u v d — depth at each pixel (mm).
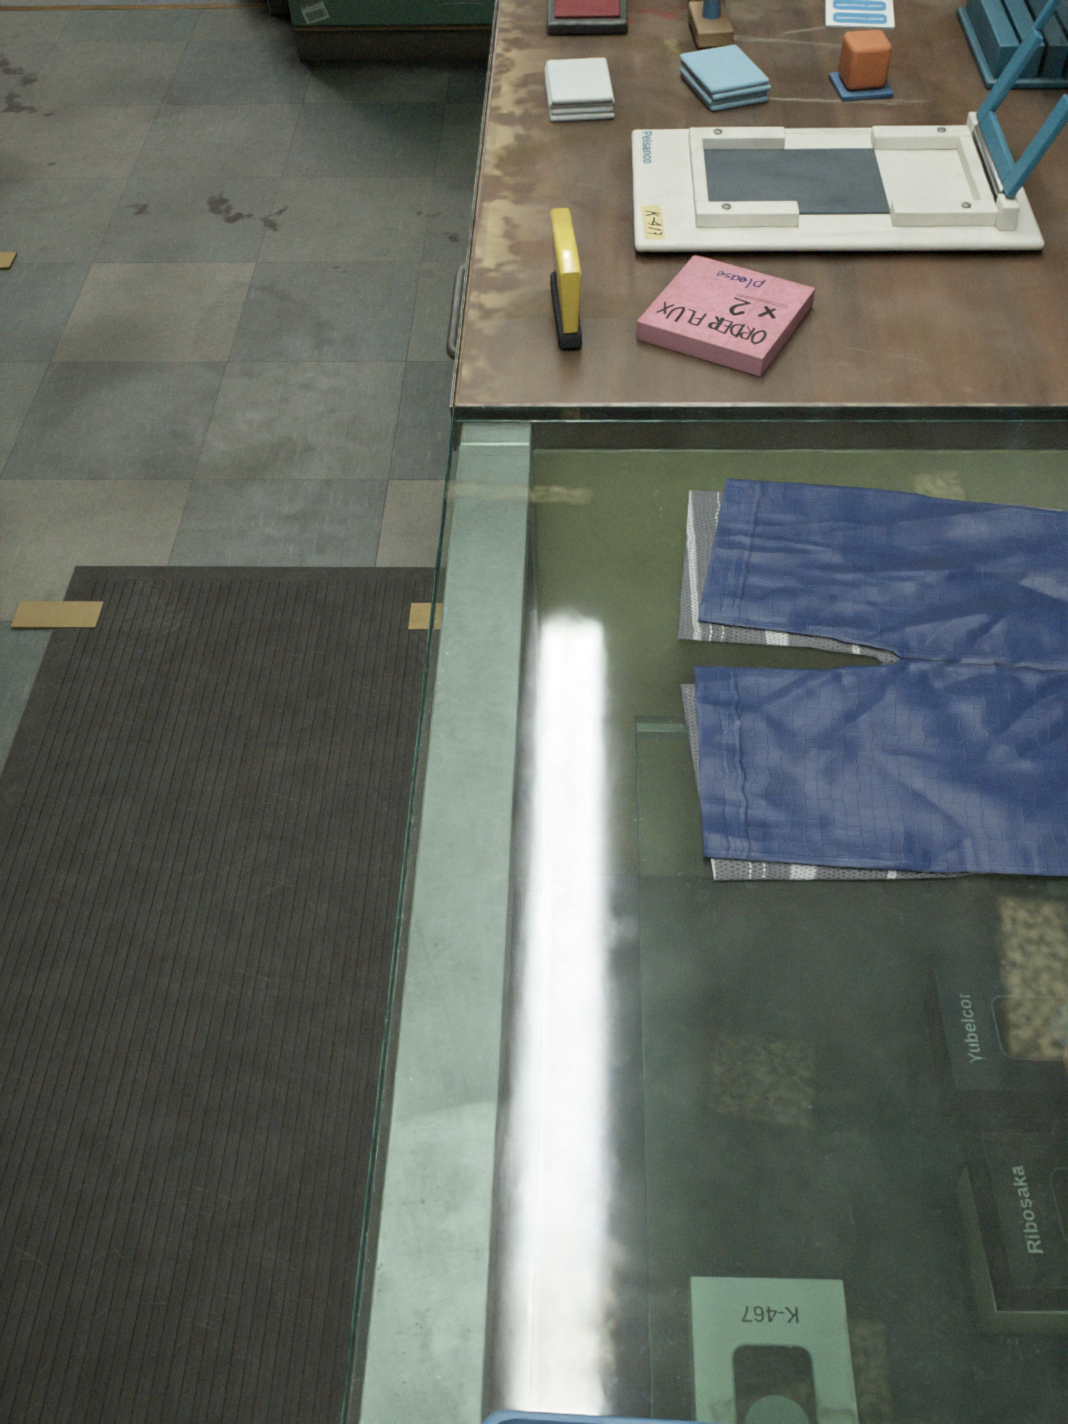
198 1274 1328
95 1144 1417
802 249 800
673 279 773
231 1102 1442
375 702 1797
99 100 2916
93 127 2839
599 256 812
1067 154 876
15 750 1760
